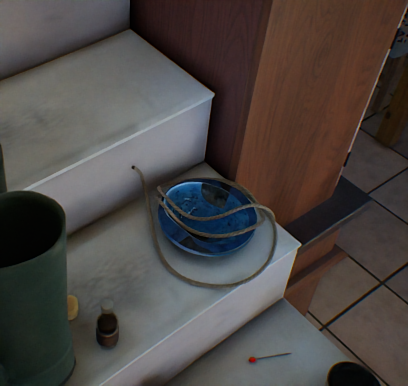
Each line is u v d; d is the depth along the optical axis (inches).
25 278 26.69
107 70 47.07
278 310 49.07
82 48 49.14
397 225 108.65
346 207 64.46
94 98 44.74
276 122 48.16
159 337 39.71
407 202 112.36
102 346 38.93
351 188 66.32
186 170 50.07
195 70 47.74
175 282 42.27
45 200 28.68
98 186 43.82
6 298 27.32
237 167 48.74
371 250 104.80
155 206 46.95
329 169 60.64
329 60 47.37
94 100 44.59
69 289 41.72
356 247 105.14
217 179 48.71
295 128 50.80
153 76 46.67
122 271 42.80
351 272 101.63
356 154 120.57
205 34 44.91
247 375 45.34
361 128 125.84
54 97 44.72
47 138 41.72
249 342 47.11
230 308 44.28
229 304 43.67
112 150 42.32
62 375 36.22
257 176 51.84
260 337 47.42
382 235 107.05
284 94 46.27
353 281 100.46
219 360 46.05
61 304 30.63
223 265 43.34
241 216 44.96
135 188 46.97
